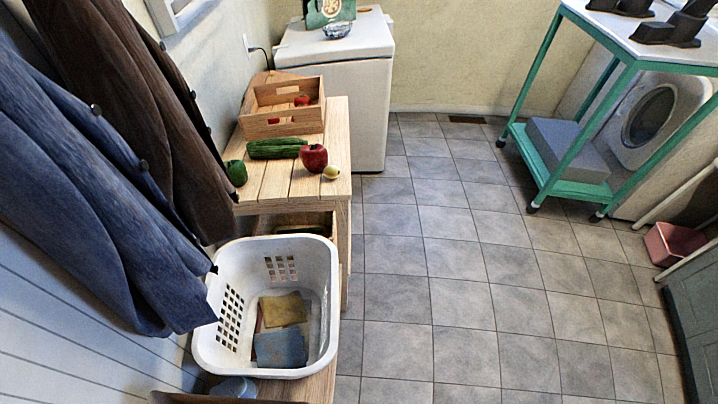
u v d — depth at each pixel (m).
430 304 1.337
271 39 1.098
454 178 1.455
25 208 0.242
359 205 1.555
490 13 0.861
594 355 1.078
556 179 1.004
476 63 1.168
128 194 0.298
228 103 0.822
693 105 0.524
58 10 0.162
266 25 0.987
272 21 1.057
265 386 0.955
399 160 1.577
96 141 0.253
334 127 0.768
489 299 1.268
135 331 0.630
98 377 0.542
